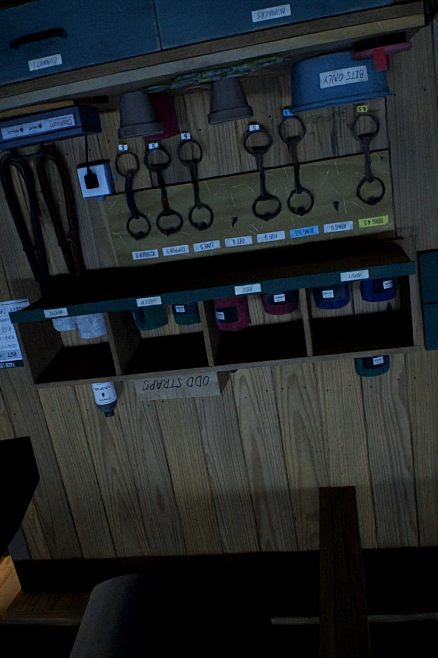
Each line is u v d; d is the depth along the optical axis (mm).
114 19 1218
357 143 1685
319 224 1753
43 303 1864
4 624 2033
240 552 2189
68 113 1484
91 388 2071
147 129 1435
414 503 2014
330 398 1942
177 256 1851
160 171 1757
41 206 1891
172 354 1876
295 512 2099
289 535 2133
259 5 1169
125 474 2161
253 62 1248
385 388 1901
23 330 1798
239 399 1994
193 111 1728
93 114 1565
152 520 2207
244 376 1965
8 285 2000
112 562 2298
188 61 1221
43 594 2397
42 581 2387
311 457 2021
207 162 1767
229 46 1199
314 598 2138
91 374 1821
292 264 1804
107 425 2108
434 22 1559
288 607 2117
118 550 2276
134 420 2085
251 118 1709
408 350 1607
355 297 1824
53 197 1875
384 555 2097
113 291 1865
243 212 1777
